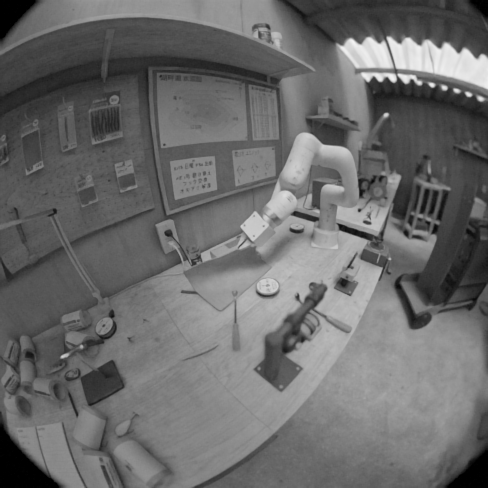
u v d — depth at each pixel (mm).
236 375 345
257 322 487
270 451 461
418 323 888
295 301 548
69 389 193
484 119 800
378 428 432
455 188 727
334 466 307
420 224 1980
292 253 789
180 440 185
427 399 433
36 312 303
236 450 179
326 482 223
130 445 119
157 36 268
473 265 669
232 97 664
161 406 253
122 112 398
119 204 501
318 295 309
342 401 666
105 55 222
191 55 446
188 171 658
